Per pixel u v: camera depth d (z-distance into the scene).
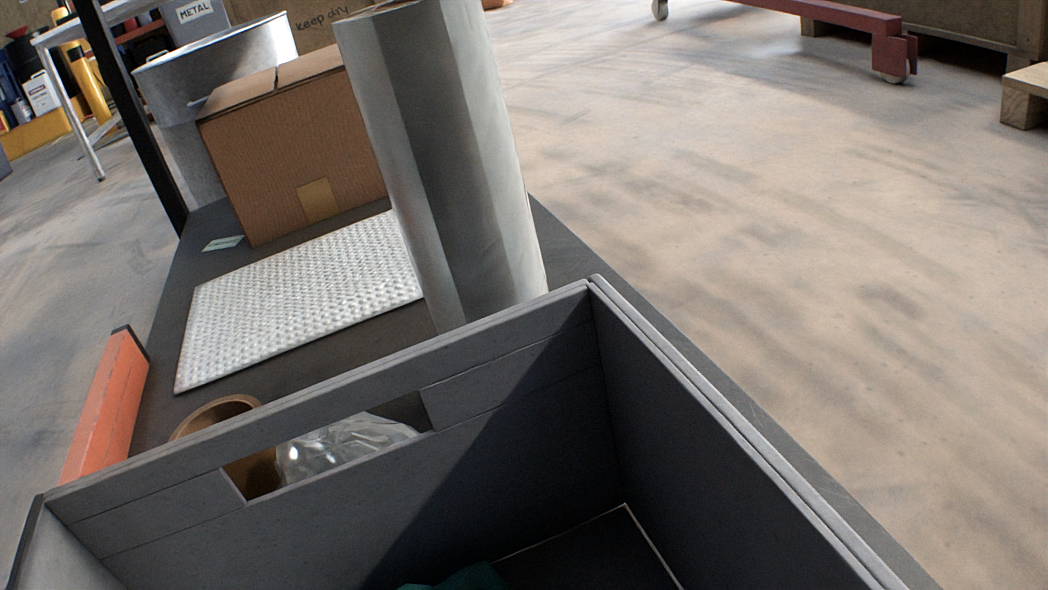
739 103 1.548
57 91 2.493
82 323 1.379
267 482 0.458
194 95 1.118
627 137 1.499
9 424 1.068
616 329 0.273
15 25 5.715
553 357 0.302
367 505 0.308
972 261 0.820
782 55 1.850
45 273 1.812
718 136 1.392
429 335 0.593
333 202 0.892
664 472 0.280
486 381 0.295
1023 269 0.774
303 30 1.504
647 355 0.247
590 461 0.348
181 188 2.155
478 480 0.325
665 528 0.312
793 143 1.282
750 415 0.421
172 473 0.261
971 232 0.878
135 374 0.624
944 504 0.534
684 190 1.203
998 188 0.962
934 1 1.460
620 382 0.296
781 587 0.196
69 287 1.624
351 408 0.277
